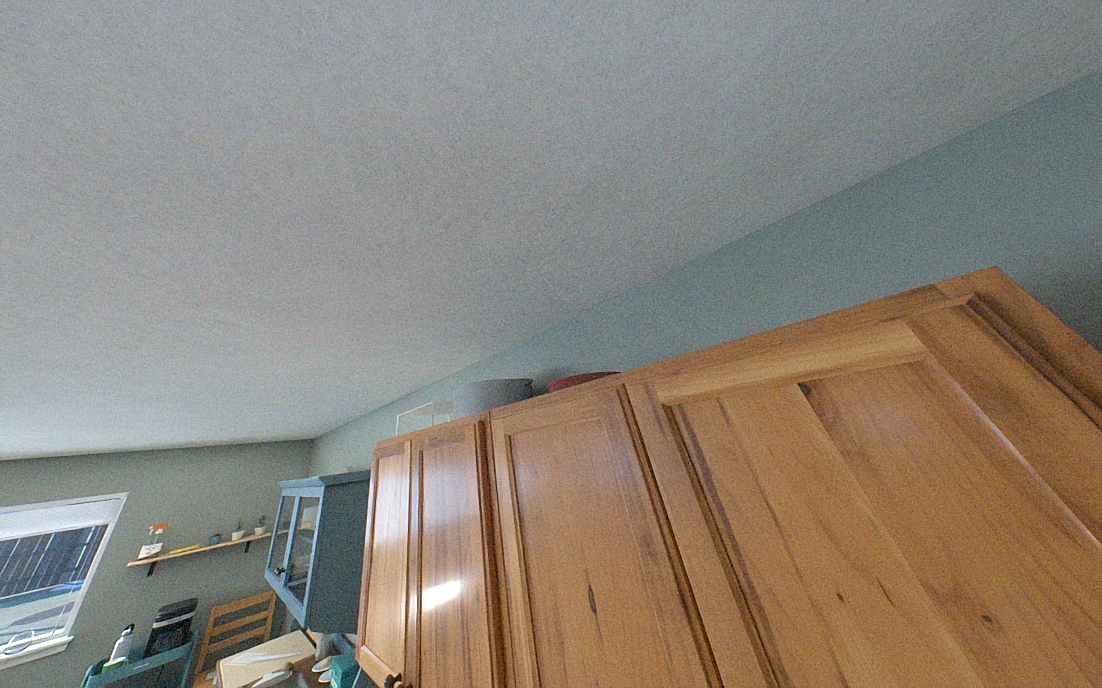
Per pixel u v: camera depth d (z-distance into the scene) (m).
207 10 0.272
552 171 0.479
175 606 2.235
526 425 0.602
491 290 0.805
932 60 0.393
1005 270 0.451
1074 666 0.201
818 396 0.318
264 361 1.071
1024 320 0.251
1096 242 0.405
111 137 0.357
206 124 0.356
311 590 1.294
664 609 0.365
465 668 0.579
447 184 0.477
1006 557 0.226
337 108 0.358
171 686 2.173
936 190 0.518
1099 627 0.198
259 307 0.740
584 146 0.445
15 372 0.903
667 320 0.803
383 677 0.753
